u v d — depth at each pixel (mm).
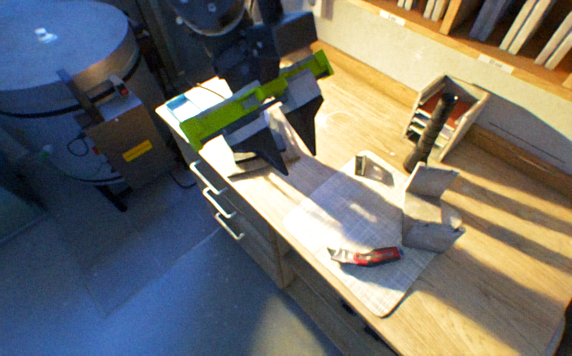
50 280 1482
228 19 244
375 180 758
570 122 643
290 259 1015
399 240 666
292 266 1002
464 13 562
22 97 1030
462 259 642
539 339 555
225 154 803
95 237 1609
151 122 1259
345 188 746
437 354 543
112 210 1702
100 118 1102
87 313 1393
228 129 299
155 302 1417
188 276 1485
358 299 599
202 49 1740
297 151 805
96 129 1112
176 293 1439
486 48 540
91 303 1418
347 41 961
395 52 856
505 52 533
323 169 783
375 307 588
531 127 707
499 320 574
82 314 1391
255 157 785
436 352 545
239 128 304
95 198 1749
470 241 665
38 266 1523
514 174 766
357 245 661
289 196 737
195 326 1356
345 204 720
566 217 695
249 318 1372
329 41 1018
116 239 1601
